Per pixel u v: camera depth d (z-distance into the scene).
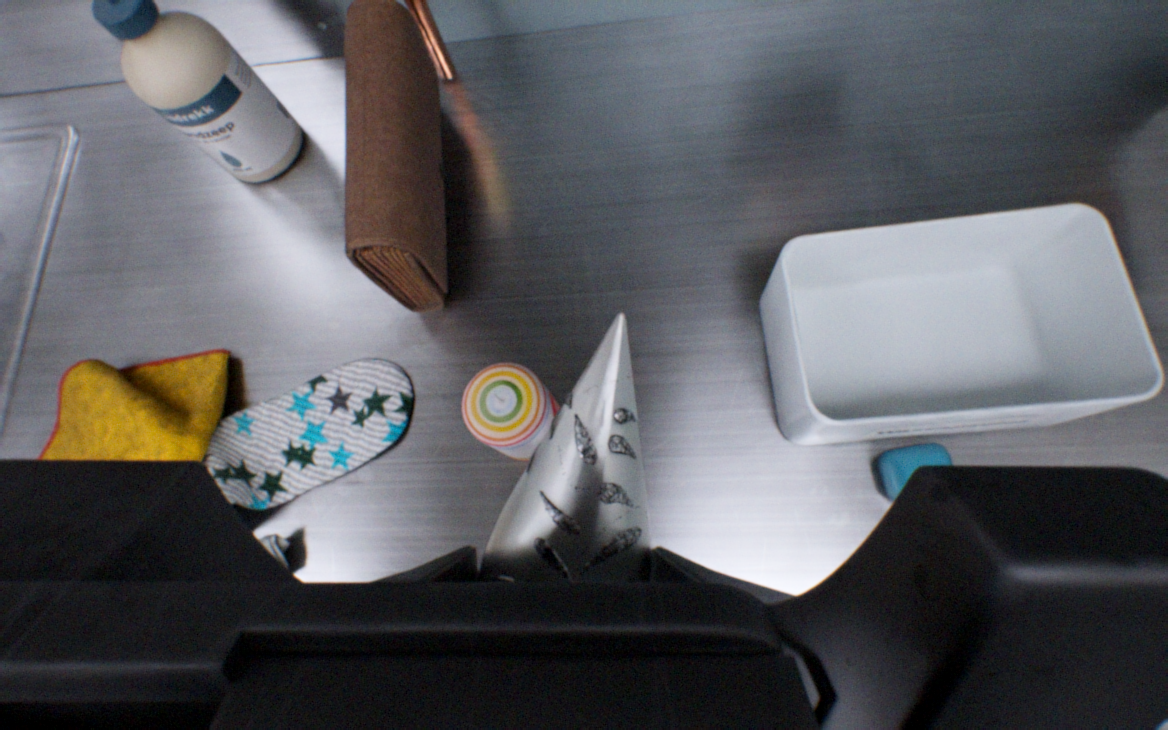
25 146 0.522
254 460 0.405
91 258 0.480
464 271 0.430
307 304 0.440
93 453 0.408
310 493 0.399
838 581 0.055
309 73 0.504
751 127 0.432
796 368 0.311
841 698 0.055
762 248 0.404
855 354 0.373
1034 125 0.403
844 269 0.365
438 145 0.415
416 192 0.353
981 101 0.413
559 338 0.406
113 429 0.402
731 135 0.432
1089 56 0.412
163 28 0.370
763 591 0.092
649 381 0.389
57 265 0.483
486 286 0.425
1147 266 0.367
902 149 0.411
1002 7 0.432
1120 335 0.300
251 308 0.446
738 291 0.398
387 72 0.362
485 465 0.388
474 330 0.416
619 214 0.427
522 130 0.458
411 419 0.404
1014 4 0.431
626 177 0.434
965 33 0.430
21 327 0.466
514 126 0.460
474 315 0.419
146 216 0.484
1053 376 0.350
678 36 0.463
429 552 0.377
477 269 0.430
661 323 0.399
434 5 0.461
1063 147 0.396
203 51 0.382
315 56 0.506
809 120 0.427
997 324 0.366
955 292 0.375
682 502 0.365
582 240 0.425
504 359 0.407
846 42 0.441
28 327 0.468
